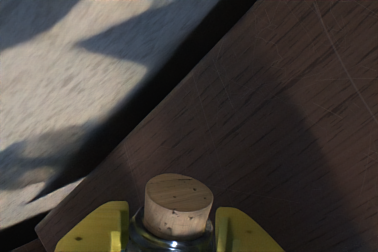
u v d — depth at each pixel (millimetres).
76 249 126
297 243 269
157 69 343
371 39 223
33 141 337
